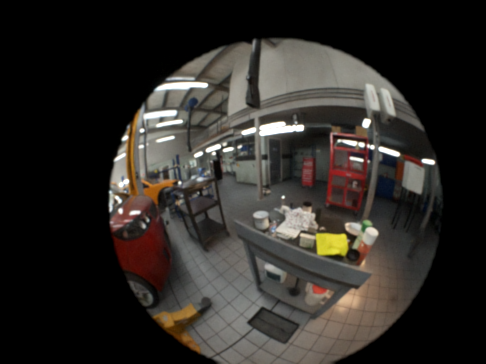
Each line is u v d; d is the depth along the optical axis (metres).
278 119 2.842
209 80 2.511
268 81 1.843
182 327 0.349
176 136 6.993
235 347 0.375
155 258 0.603
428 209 0.770
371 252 1.365
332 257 0.521
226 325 0.607
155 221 0.842
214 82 2.837
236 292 1.016
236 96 2.557
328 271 0.410
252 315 0.770
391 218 2.162
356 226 0.705
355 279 0.339
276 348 0.415
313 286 0.721
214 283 1.078
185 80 1.530
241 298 0.951
